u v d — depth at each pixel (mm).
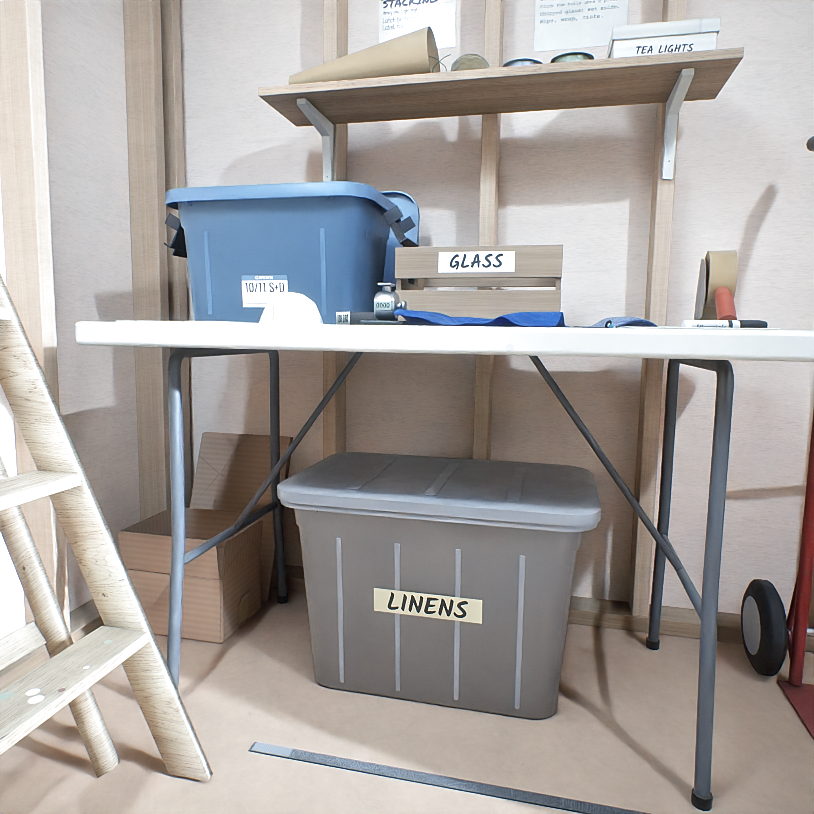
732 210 1476
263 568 1705
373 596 1217
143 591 1489
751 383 1506
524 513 1084
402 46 1340
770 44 1422
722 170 1472
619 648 1465
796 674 1295
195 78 1757
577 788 1011
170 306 1778
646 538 1518
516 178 1583
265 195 1206
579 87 1326
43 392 951
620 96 1372
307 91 1374
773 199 1454
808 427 1487
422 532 1164
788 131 1432
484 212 1526
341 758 1070
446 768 1053
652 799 989
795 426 1494
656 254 1445
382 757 1078
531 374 1626
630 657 1425
